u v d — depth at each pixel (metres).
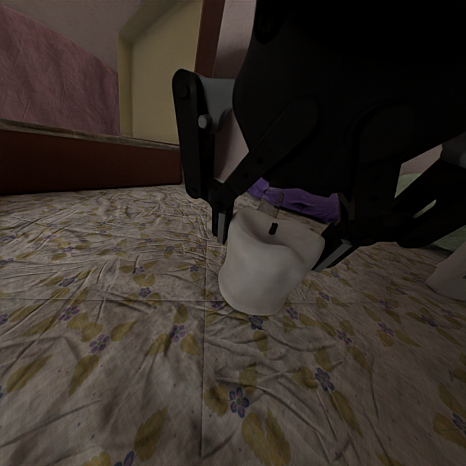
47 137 0.237
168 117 0.542
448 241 0.269
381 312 0.135
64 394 0.069
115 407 0.068
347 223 0.084
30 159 0.235
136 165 0.350
